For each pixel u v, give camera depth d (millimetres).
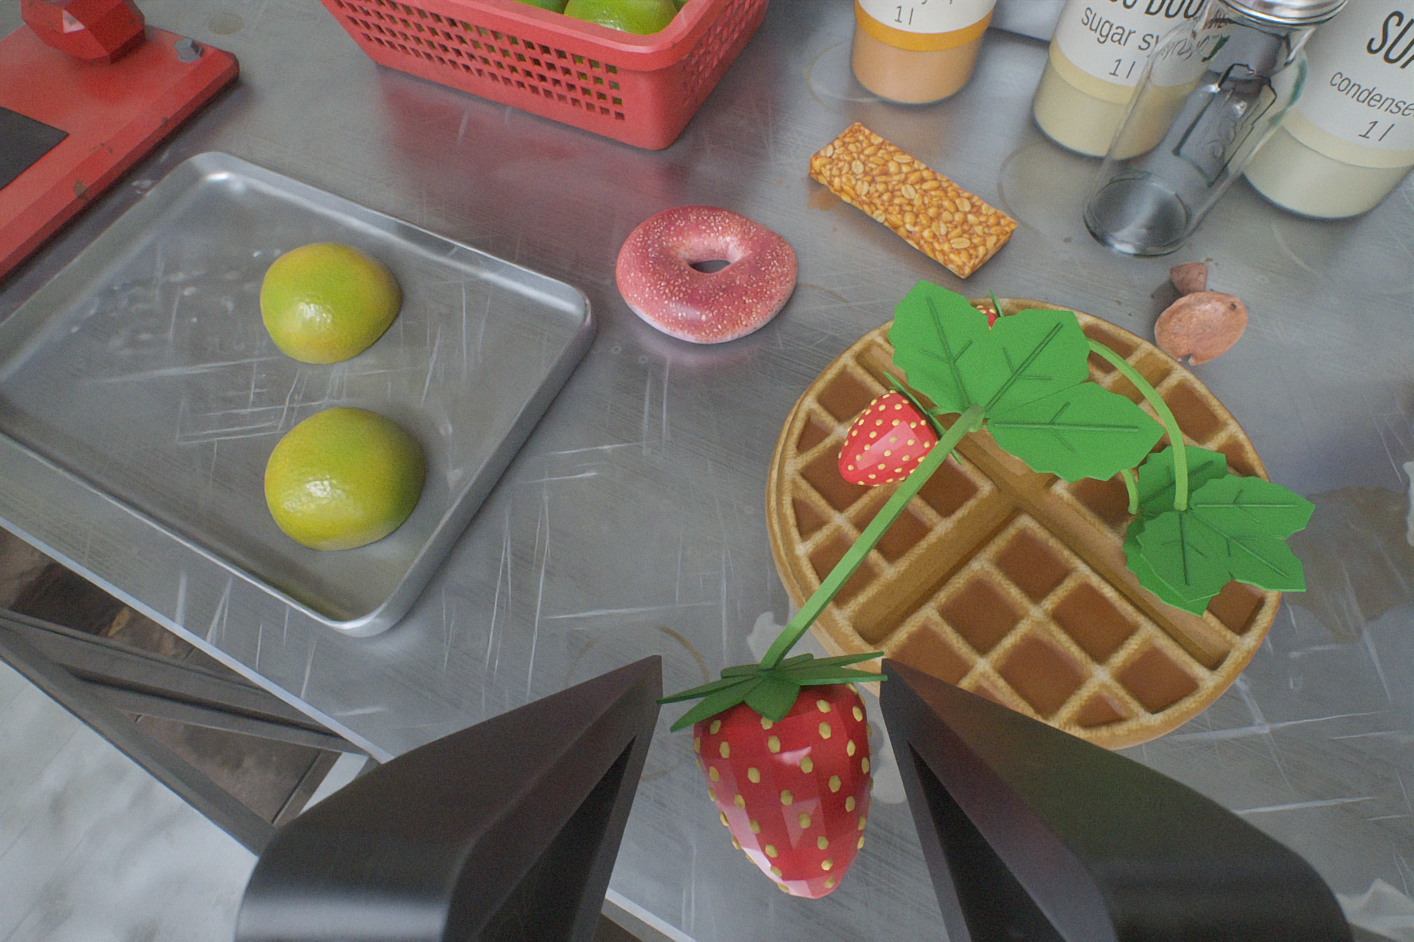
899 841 280
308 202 441
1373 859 271
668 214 398
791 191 436
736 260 398
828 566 255
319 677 319
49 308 406
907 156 424
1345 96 353
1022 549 255
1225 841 68
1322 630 308
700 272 383
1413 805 278
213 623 332
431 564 328
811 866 114
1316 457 344
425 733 306
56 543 354
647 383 380
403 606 321
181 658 1195
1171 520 236
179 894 372
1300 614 312
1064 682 234
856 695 123
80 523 359
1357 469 340
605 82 410
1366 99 348
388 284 397
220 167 454
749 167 447
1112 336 291
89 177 447
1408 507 331
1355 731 290
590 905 103
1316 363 366
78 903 372
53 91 478
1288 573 220
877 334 296
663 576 332
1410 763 284
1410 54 326
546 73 427
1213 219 411
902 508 121
